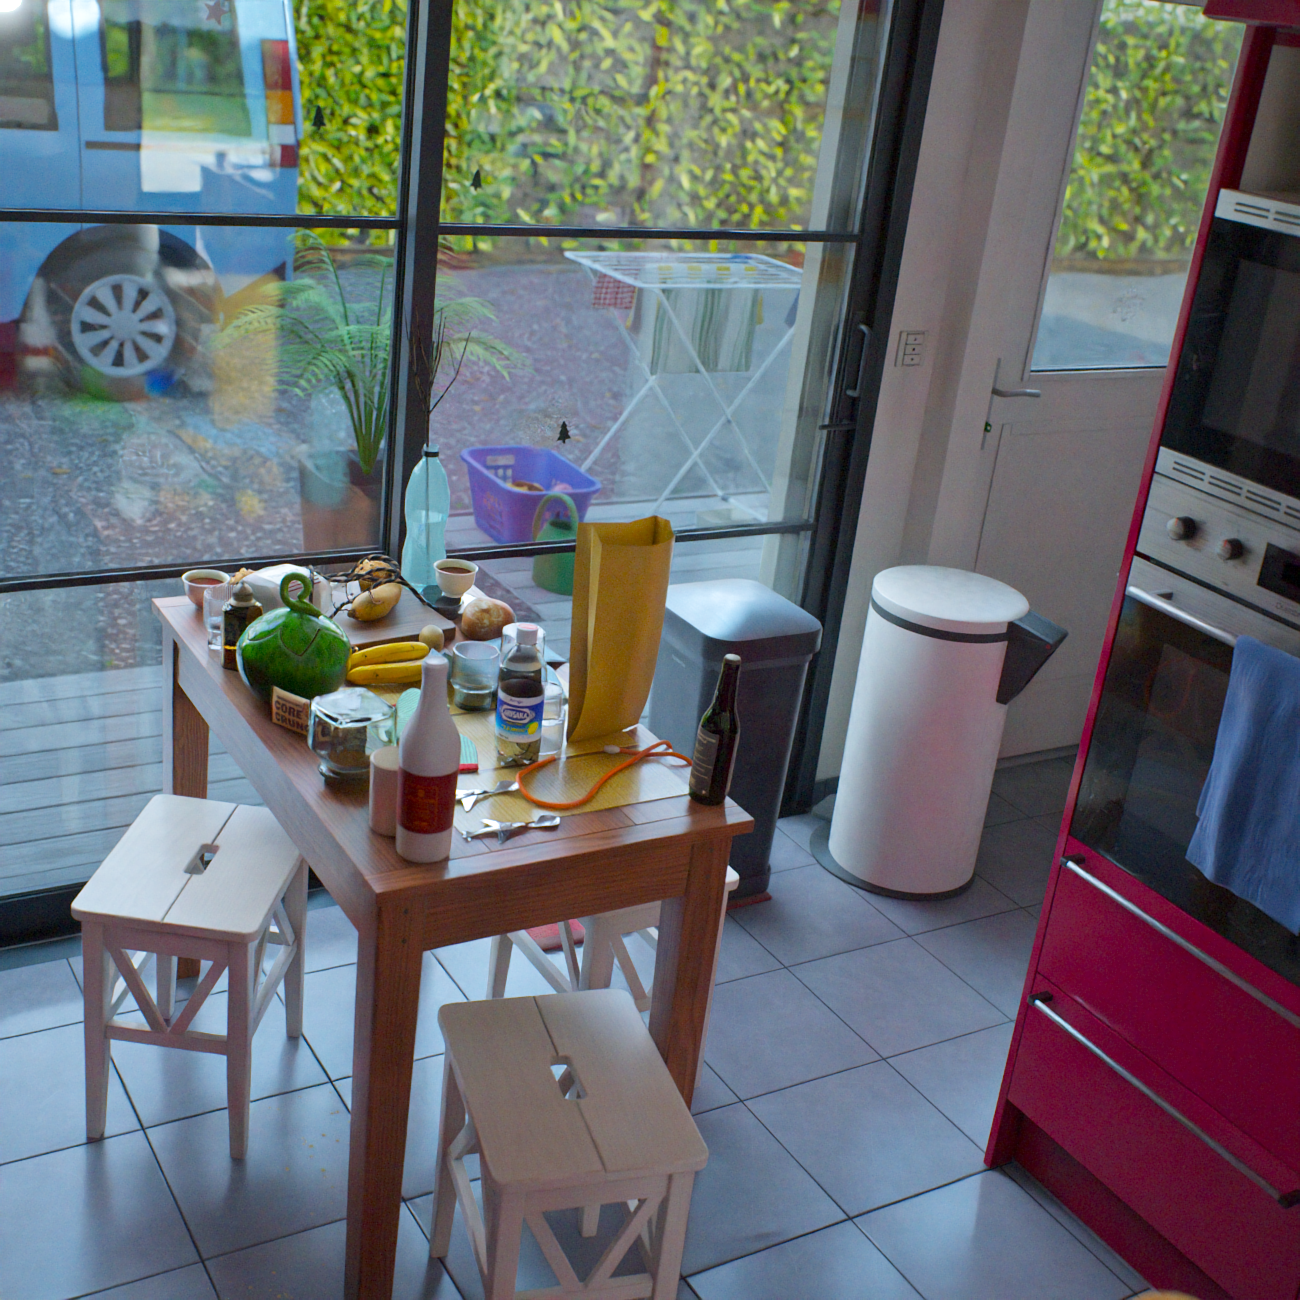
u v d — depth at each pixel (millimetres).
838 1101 3101
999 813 4265
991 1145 2955
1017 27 3505
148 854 2779
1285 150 2337
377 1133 2347
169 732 3026
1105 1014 2680
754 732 3531
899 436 3875
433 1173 2801
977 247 3677
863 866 3825
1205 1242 2549
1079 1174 2849
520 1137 2226
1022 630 3588
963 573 3811
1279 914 2286
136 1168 2734
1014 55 3521
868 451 3828
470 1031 2429
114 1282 2506
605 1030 2467
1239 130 2302
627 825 2402
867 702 3734
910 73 3505
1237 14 2136
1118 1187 2696
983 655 3593
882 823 3765
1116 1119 2683
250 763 2643
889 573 3764
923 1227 2811
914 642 3600
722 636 3395
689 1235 2732
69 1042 3013
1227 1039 2470
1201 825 2395
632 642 2572
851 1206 2839
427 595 3072
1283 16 2080
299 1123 2880
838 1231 2780
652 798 2483
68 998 3132
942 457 3849
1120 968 2641
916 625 3587
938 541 3928
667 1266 2309
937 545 3932
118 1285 2503
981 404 3831
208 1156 2779
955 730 3652
